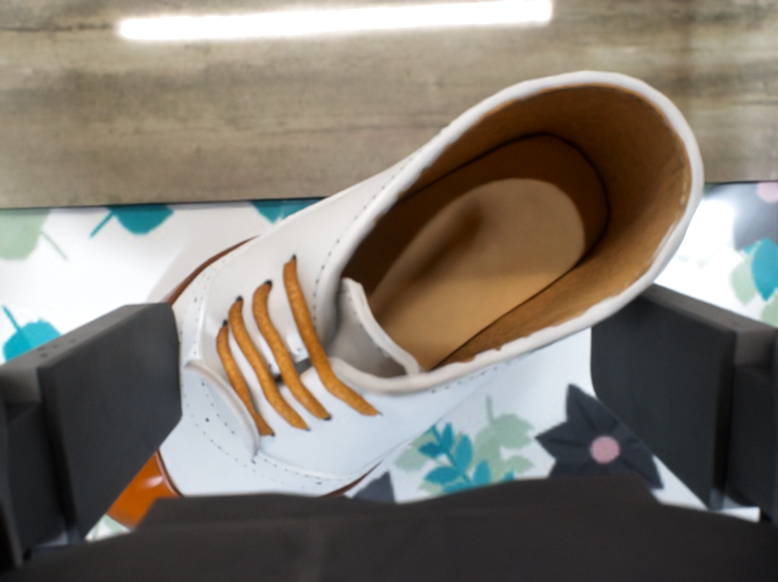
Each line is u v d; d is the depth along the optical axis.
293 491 0.101
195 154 0.133
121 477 0.075
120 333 0.077
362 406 0.072
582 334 0.135
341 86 0.133
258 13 0.133
